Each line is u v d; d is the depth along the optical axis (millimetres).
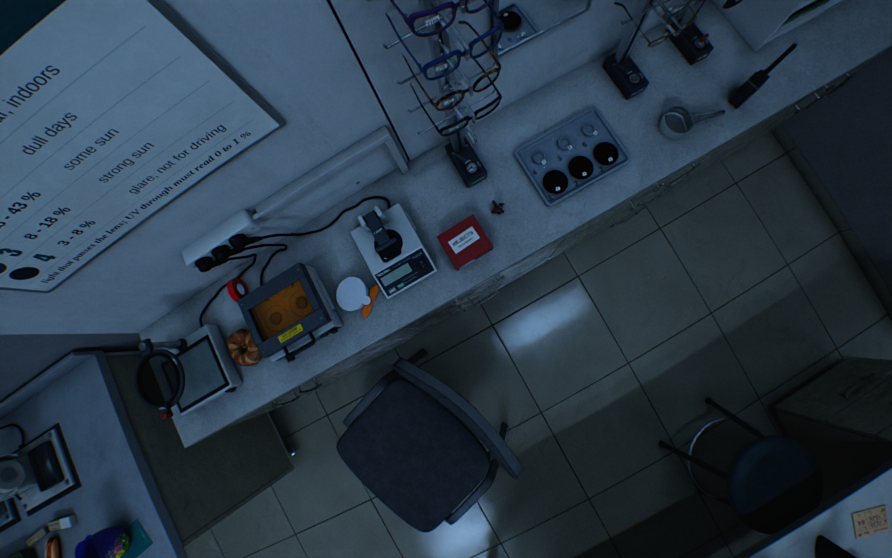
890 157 1306
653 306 1774
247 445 1599
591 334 1800
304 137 764
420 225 1065
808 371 1645
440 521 1339
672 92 1010
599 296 1811
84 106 449
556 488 1752
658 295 1775
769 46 984
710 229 1769
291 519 1898
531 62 917
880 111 1261
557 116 1045
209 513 1237
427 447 1387
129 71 444
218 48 493
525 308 1851
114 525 1063
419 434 1396
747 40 987
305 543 1877
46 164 487
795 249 1704
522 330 1843
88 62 406
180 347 1050
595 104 1035
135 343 1283
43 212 554
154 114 520
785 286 1696
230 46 500
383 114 829
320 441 1917
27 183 494
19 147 443
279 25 510
